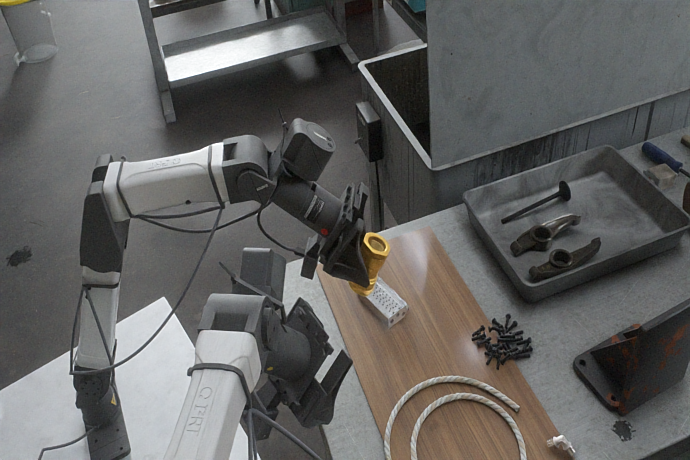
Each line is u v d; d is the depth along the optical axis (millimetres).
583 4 1523
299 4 4413
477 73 1502
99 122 3818
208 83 4054
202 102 3892
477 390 1160
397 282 1364
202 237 3008
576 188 1538
